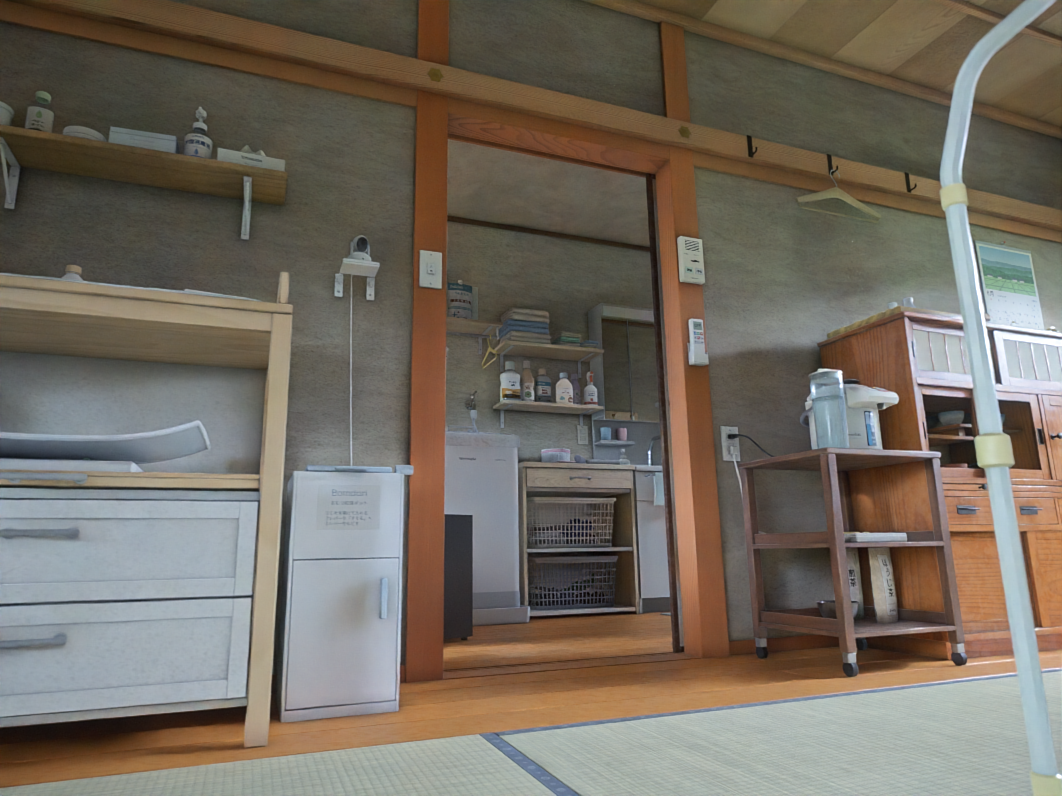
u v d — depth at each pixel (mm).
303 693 1510
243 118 2087
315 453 1964
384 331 2108
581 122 2495
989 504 2299
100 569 1270
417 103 2291
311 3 2244
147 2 2009
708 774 1104
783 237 2773
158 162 1821
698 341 2467
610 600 3897
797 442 2587
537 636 2884
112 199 1909
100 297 1362
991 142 3392
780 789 1031
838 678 1875
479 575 3389
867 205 2985
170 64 2042
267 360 1836
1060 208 3485
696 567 2312
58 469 1350
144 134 1844
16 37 1906
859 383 2492
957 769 1109
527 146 2527
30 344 1665
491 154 3741
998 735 1300
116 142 1820
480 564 3402
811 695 1668
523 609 3411
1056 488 2433
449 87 2312
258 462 1874
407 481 2040
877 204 3001
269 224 2050
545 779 1092
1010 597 667
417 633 1948
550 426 4385
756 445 2349
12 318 1482
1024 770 1099
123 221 1908
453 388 4207
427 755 1232
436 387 2115
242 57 2112
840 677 1891
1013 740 1266
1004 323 3139
